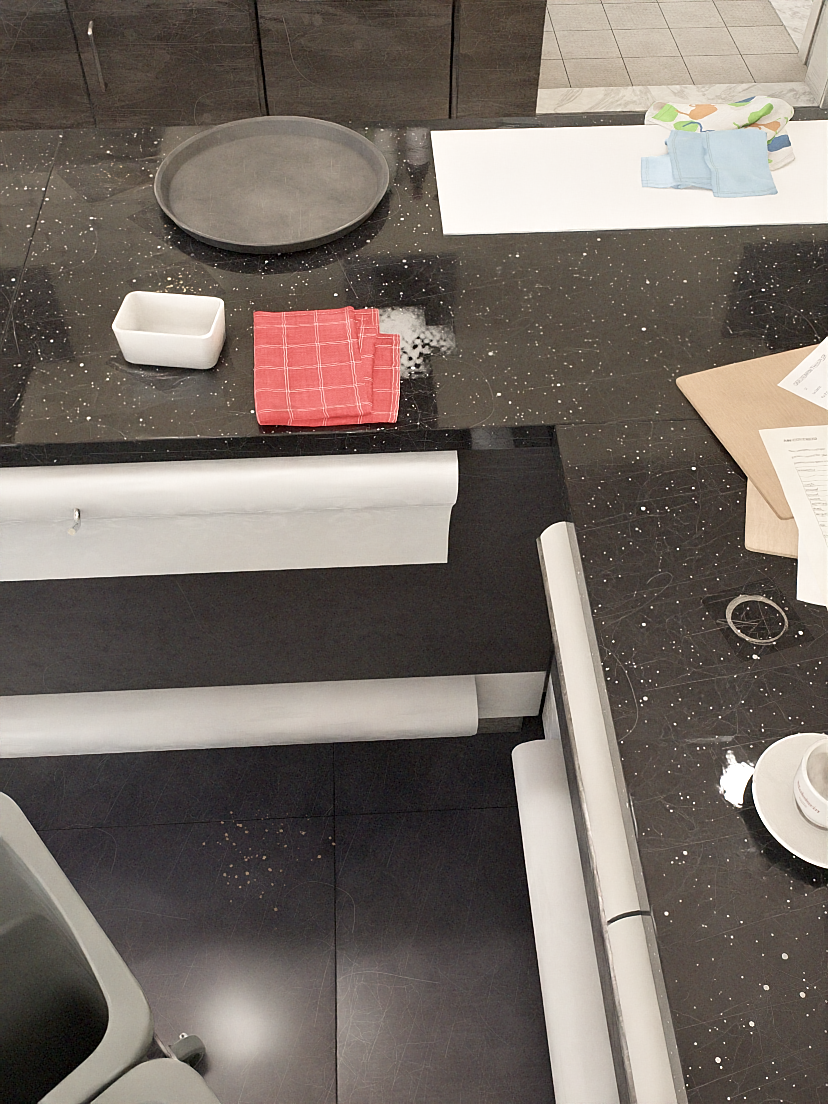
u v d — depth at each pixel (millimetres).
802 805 804
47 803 1843
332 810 1835
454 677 1594
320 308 1230
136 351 1147
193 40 2423
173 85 2502
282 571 1378
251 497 1139
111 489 1122
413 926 1708
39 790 1858
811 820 822
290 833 1809
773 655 927
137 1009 792
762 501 1035
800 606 961
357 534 1308
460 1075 1569
